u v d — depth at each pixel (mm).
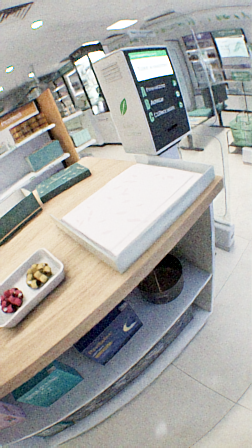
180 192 466
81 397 497
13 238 595
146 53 575
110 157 3522
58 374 468
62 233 522
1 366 257
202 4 2075
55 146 1883
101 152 3938
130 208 477
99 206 527
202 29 2965
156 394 773
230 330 920
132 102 657
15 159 1905
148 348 600
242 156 2246
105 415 660
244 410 519
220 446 386
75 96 4221
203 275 753
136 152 834
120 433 612
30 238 557
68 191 715
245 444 326
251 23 1984
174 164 932
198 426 546
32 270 398
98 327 544
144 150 791
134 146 817
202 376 777
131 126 749
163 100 703
